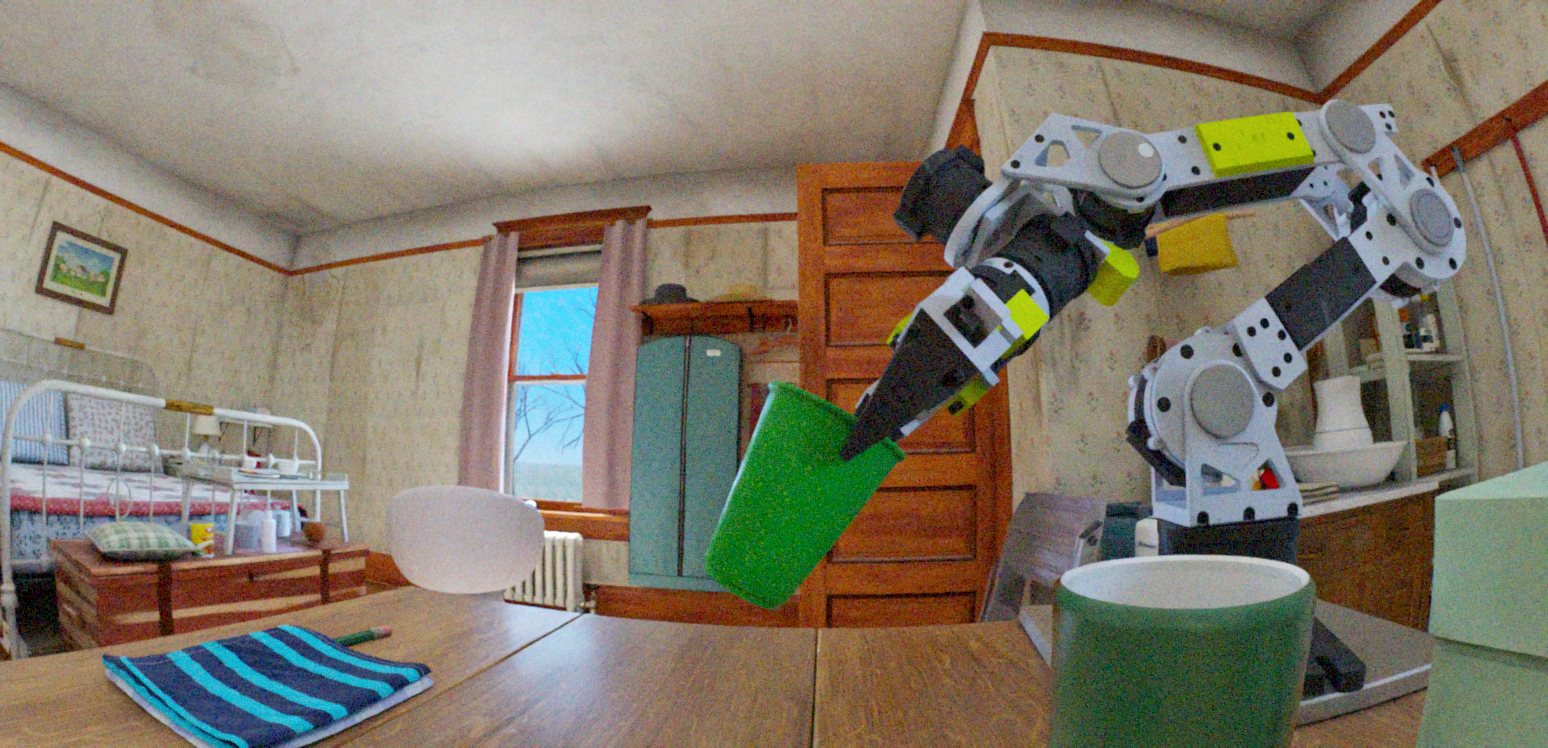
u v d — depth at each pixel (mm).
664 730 228
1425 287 201
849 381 1881
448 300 3181
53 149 1281
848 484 260
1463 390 867
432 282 3219
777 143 2845
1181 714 94
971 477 1767
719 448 2726
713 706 259
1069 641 128
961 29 1857
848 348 1896
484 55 1980
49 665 101
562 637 359
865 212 1978
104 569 674
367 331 3224
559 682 275
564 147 2795
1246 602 133
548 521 2860
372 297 3265
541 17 1812
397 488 3009
